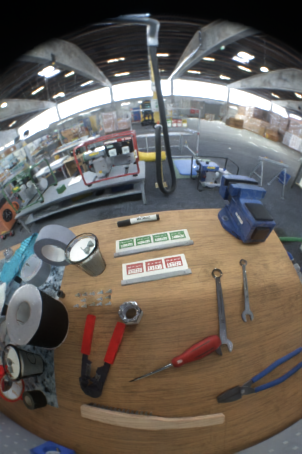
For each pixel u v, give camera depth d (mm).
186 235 429
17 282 348
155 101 960
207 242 416
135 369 262
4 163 6629
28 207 1552
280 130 7723
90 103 10338
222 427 181
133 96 10935
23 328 202
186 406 217
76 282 366
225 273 364
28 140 11193
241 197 359
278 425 149
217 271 368
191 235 431
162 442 169
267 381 223
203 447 155
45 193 1686
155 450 156
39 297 238
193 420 173
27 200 1502
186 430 185
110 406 216
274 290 333
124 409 212
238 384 231
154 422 173
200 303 329
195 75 7335
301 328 271
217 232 435
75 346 282
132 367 264
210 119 11783
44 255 336
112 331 303
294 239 1494
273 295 326
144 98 11436
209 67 4819
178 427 166
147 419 177
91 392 224
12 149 2123
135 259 395
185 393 233
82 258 303
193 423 169
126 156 1438
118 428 187
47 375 235
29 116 7079
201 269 373
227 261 382
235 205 391
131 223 454
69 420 180
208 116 11459
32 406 149
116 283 362
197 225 451
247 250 399
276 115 6378
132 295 345
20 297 237
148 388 241
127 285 358
